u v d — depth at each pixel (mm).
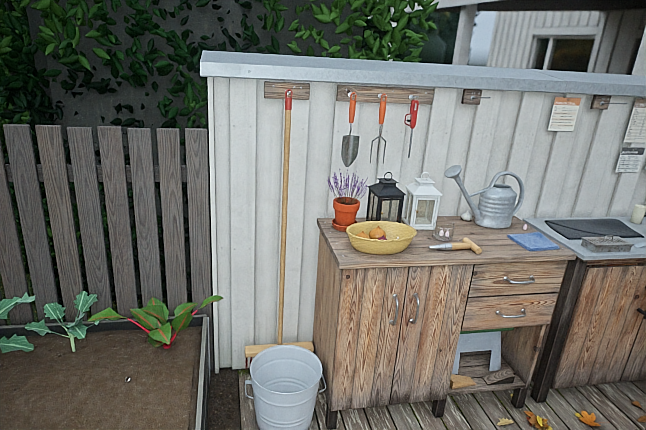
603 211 2597
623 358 2363
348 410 2254
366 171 2224
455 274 1928
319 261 2254
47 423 1655
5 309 1905
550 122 2295
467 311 2014
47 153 1892
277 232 2248
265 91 1954
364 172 2224
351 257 1828
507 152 2339
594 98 2286
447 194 2359
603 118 2353
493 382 2269
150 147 1964
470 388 2238
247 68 1884
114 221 2048
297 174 2138
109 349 2067
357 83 2001
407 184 2193
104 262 2107
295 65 1951
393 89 2061
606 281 2146
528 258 1952
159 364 1987
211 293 2286
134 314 2087
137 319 2061
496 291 2005
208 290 2263
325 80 1963
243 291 2303
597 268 2106
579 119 2328
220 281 2283
